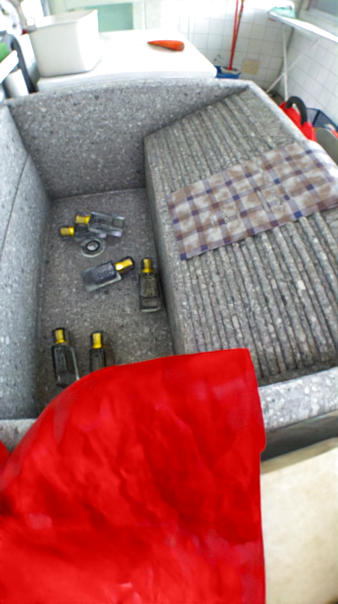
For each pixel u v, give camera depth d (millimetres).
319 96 1759
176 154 472
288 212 325
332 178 306
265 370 281
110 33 721
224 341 315
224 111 455
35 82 632
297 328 275
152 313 536
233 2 1509
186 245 384
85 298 547
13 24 134
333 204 298
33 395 439
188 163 453
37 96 416
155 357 495
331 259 285
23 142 497
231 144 414
